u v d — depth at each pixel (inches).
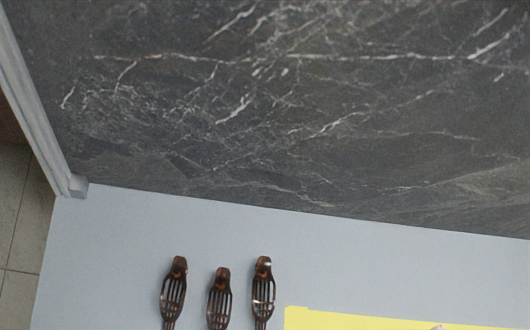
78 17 21.13
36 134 26.95
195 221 33.84
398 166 29.05
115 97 25.75
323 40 21.26
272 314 31.95
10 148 65.43
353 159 28.84
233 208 34.52
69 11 20.85
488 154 27.20
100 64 23.65
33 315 30.07
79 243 32.28
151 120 27.25
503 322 33.33
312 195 32.85
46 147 28.07
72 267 31.59
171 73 23.86
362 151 28.07
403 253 34.59
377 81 23.11
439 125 25.43
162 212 33.81
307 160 29.34
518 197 30.92
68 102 26.41
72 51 22.99
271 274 31.61
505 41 20.14
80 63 23.68
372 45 21.22
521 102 23.25
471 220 34.10
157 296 31.55
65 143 29.98
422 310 33.10
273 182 31.84
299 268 33.36
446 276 34.25
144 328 30.67
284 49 21.92
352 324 32.23
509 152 26.84
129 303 31.16
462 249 35.20
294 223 34.59
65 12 20.91
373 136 26.78
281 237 34.08
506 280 34.61
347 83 23.42
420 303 33.28
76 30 21.80
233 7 20.15
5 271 58.97
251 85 24.15
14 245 60.34
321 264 33.63
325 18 20.22
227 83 24.17
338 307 32.59
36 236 61.17
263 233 34.05
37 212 62.41
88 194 33.69
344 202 33.30
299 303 32.42
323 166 29.75
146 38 21.98
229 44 21.94
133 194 34.08
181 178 32.41
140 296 31.42
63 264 31.59
